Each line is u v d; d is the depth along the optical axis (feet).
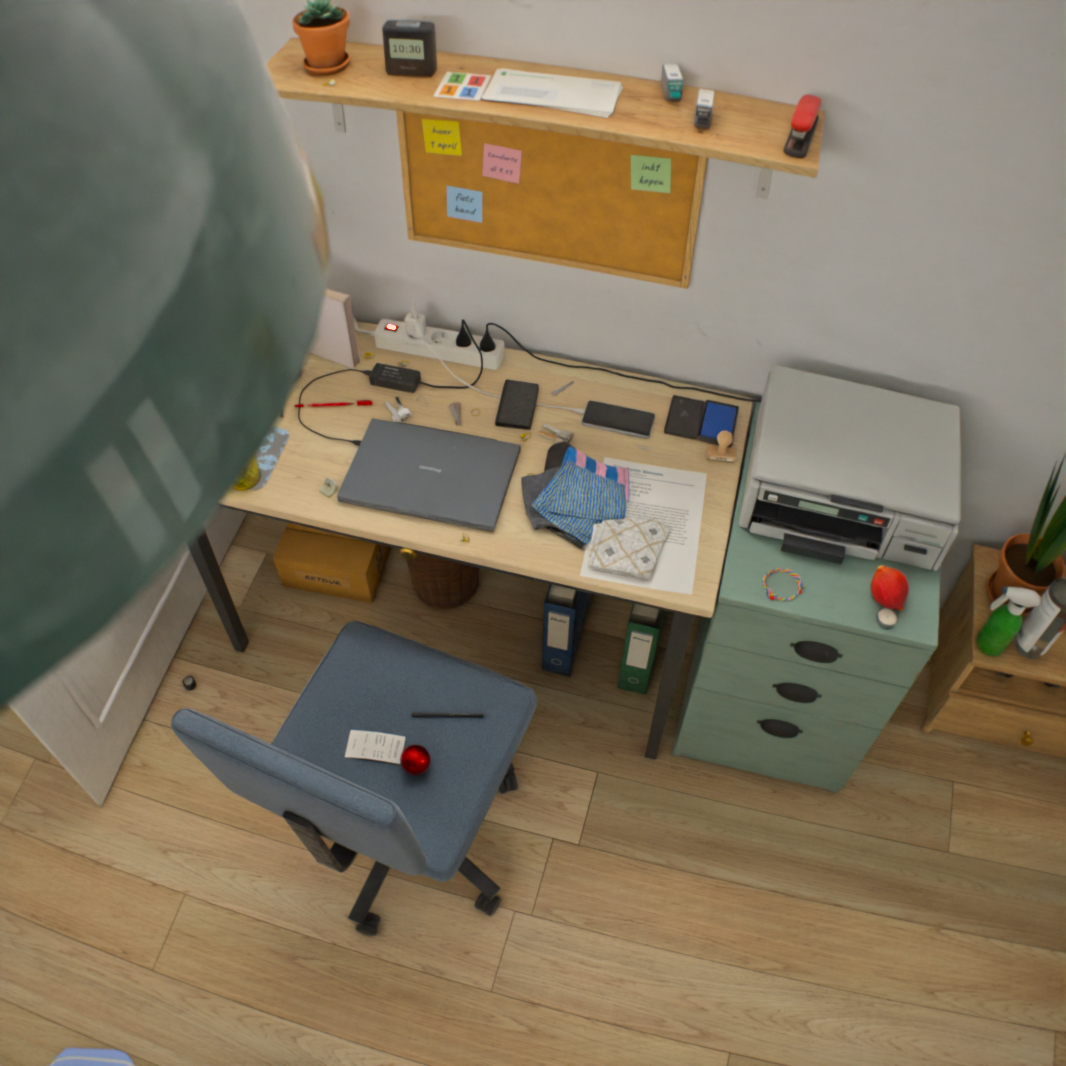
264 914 7.222
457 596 8.702
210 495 0.692
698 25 5.110
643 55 5.343
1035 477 6.969
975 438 6.860
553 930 7.189
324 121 6.256
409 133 6.135
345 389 7.056
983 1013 6.739
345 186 6.648
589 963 7.042
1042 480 6.970
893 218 5.707
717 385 7.192
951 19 4.658
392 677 6.643
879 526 5.960
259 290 0.717
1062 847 7.491
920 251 5.827
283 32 5.783
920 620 5.937
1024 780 7.851
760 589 6.070
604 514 6.289
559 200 6.256
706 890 7.366
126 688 7.766
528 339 7.348
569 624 7.805
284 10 5.655
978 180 5.333
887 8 4.723
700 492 6.507
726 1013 6.812
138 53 0.613
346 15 5.333
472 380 7.109
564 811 7.753
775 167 4.984
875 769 7.942
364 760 6.289
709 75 5.331
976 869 7.412
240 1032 6.694
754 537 6.303
